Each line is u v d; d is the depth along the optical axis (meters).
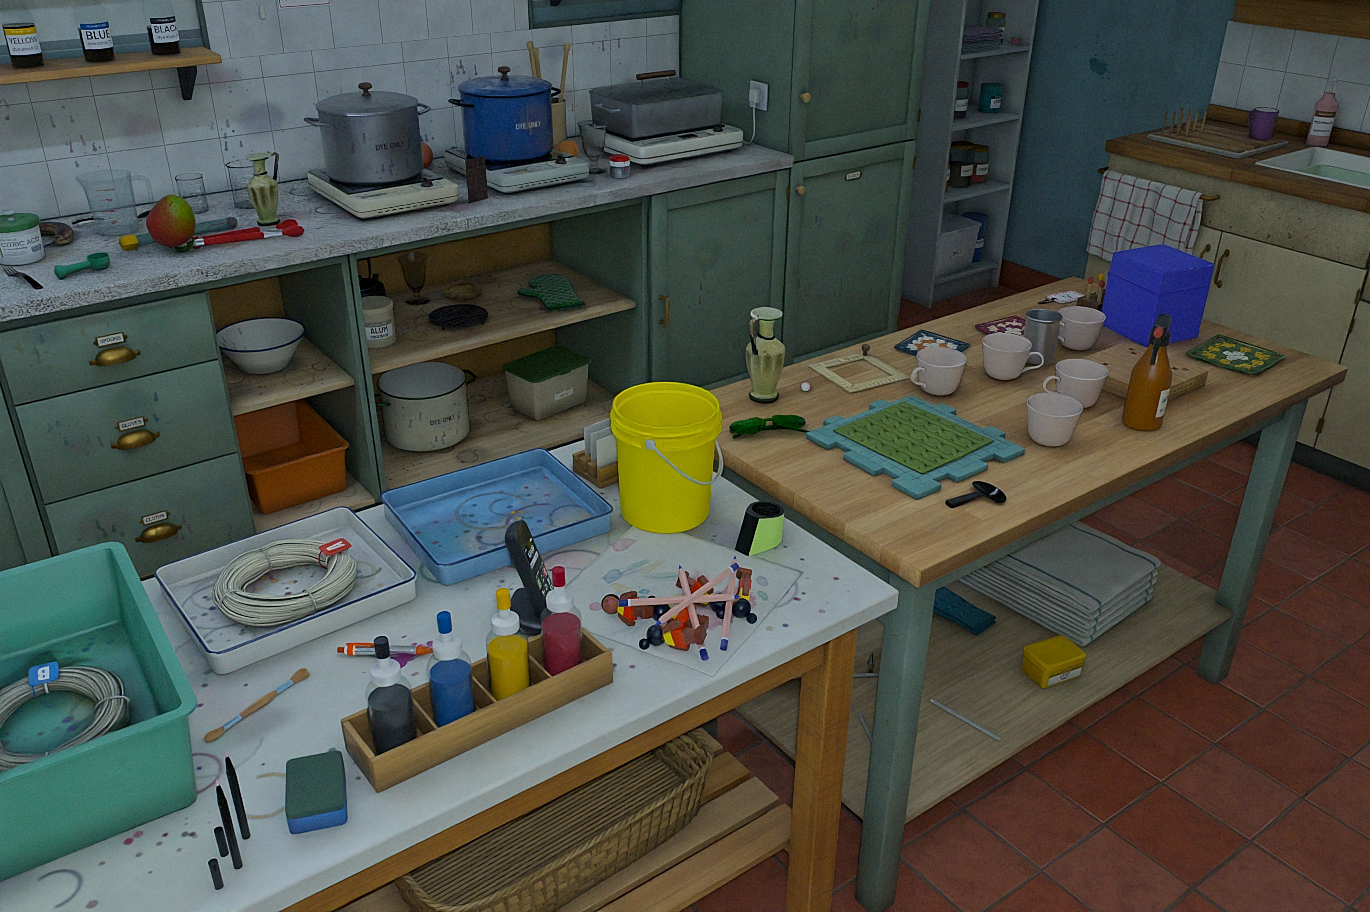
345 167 3.155
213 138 3.277
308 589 1.676
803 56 3.641
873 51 3.821
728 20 3.837
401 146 3.166
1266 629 3.028
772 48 3.704
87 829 1.287
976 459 2.050
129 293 2.696
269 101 3.329
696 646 1.626
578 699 1.527
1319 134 3.894
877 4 3.752
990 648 2.597
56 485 2.784
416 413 3.524
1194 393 2.325
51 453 2.748
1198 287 2.512
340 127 3.103
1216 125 4.181
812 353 4.204
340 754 1.389
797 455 2.084
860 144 3.939
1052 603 2.634
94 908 1.228
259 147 3.362
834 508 1.922
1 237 2.734
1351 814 2.457
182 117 3.207
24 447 2.725
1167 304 2.495
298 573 1.774
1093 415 2.234
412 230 3.060
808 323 4.142
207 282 2.832
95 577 1.572
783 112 3.746
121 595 1.573
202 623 1.661
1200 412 2.249
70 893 1.245
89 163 3.113
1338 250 3.466
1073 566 2.682
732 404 2.267
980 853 2.359
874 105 3.919
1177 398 2.304
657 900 1.920
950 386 2.284
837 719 1.861
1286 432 2.495
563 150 3.624
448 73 3.617
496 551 1.772
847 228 4.072
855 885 2.285
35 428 2.705
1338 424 3.612
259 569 1.739
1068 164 4.842
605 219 3.713
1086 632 2.584
